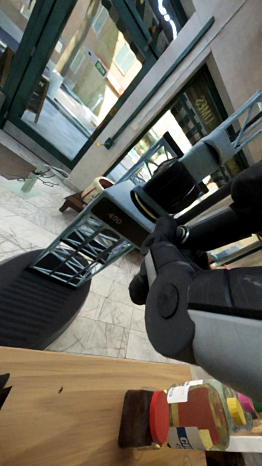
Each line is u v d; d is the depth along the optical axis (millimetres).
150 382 358
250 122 288
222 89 1243
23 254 641
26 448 183
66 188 1587
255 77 1172
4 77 1508
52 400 224
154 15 1141
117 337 938
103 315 962
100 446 231
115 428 257
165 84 1163
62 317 599
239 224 72
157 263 51
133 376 337
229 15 972
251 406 280
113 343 894
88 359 292
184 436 253
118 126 1318
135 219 240
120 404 285
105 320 950
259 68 1141
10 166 1173
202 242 84
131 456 250
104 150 1434
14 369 215
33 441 190
